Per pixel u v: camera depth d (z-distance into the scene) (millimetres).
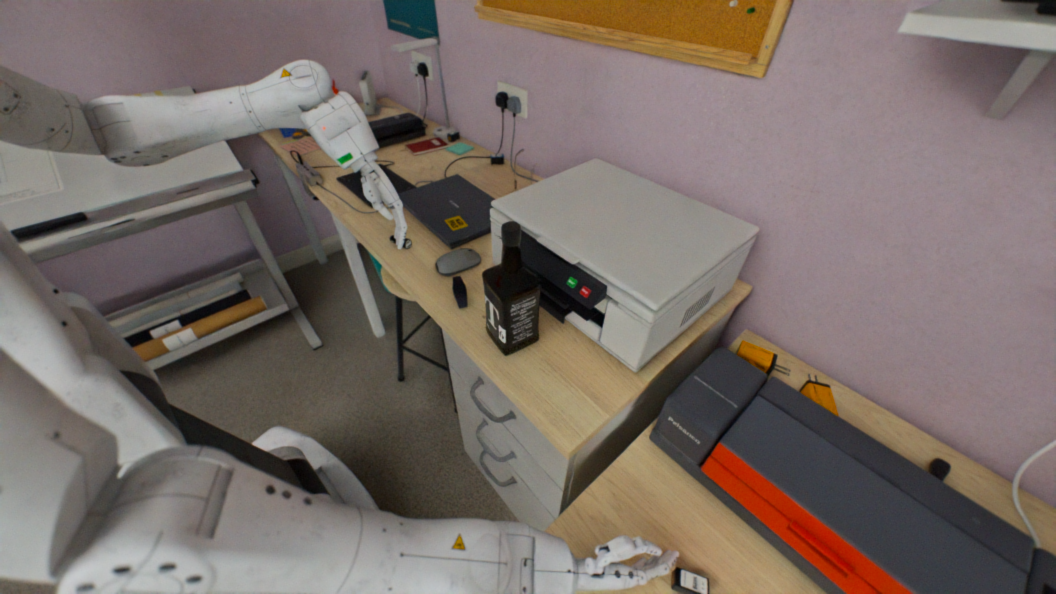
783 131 774
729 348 954
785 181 809
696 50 791
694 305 777
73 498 259
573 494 857
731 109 828
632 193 912
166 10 1397
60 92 573
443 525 445
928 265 695
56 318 414
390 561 387
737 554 639
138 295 1771
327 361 1694
